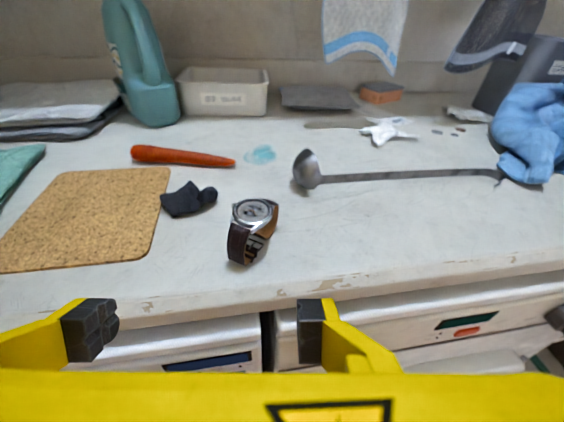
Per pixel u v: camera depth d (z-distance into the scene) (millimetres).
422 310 311
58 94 579
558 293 360
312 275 271
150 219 321
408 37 760
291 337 299
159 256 282
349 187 401
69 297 240
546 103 544
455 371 456
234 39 691
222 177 408
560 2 757
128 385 53
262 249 296
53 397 50
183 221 326
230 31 678
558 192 416
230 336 274
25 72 641
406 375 56
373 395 50
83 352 93
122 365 269
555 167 476
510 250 311
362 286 276
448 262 295
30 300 236
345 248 302
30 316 228
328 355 87
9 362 79
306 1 665
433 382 54
